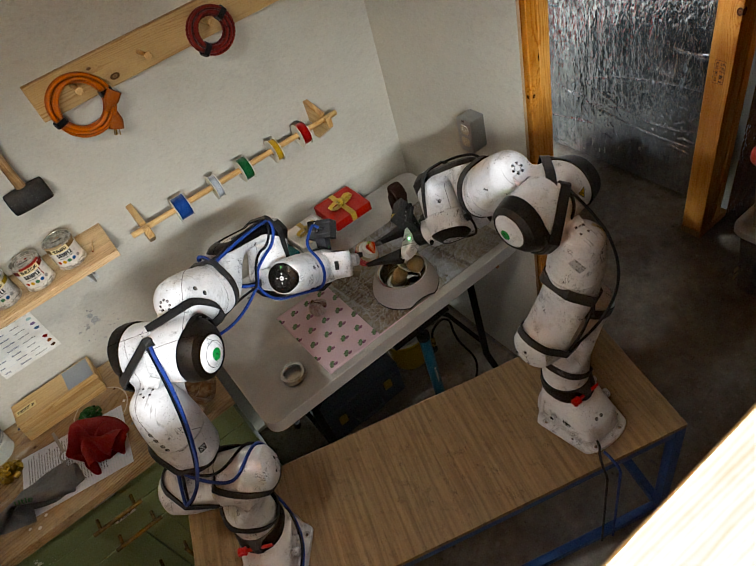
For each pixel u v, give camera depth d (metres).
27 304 1.434
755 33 1.999
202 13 1.430
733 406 2.056
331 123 1.756
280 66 1.705
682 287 2.441
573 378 1.364
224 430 1.688
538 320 1.235
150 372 1.046
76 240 1.574
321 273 1.399
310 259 1.370
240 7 1.538
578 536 1.891
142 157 1.596
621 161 2.959
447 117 1.774
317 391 1.586
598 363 1.602
